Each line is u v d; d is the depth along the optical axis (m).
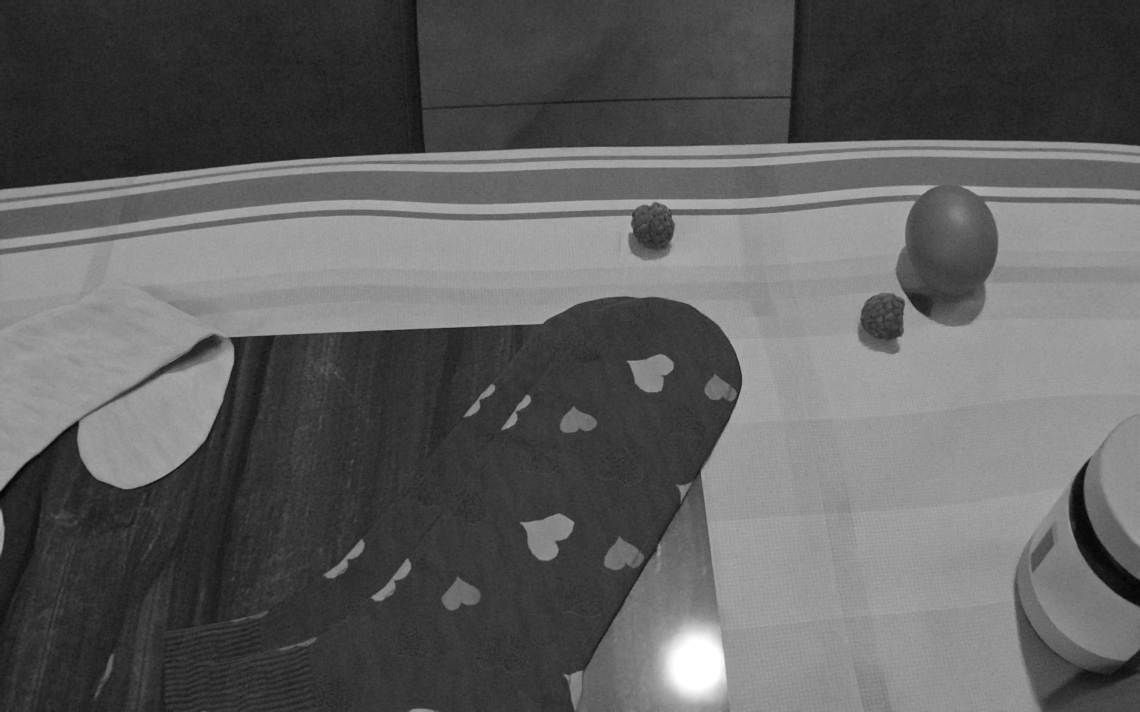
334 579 0.376
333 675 0.350
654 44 1.870
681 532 0.388
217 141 0.880
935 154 0.520
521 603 0.367
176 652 0.358
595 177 0.513
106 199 0.517
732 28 1.902
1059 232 0.489
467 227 0.497
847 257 0.480
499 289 0.472
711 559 0.380
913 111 0.892
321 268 0.483
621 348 0.439
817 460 0.410
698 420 0.417
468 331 0.453
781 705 0.347
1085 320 0.453
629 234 0.492
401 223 0.498
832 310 0.460
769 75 1.804
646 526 0.387
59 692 0.349
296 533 0.391
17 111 0.852
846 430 0.419
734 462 0.411
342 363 0.444
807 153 0.521
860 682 0.350
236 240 0.493
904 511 0.394
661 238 0.475
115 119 0.867
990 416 0.421
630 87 1.786
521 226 0.497
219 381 0.436
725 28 1.902
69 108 0.857
